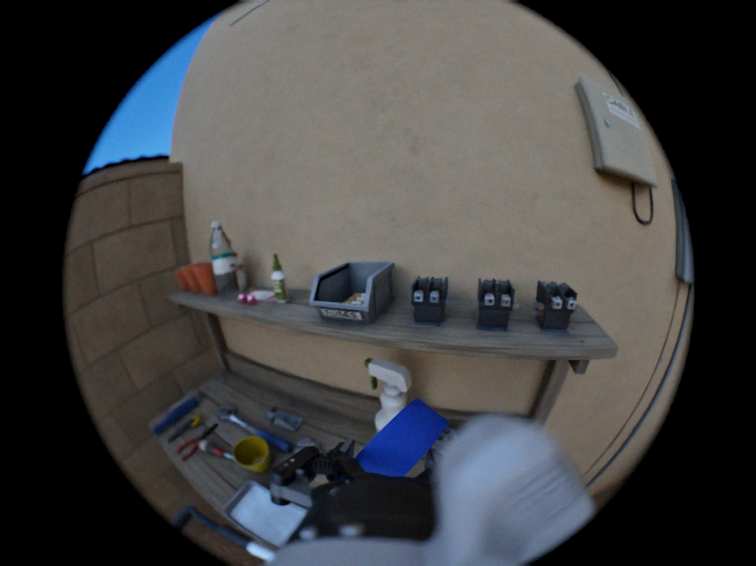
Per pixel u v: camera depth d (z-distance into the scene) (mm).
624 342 319
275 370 765
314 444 523
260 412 641
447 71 310
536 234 358
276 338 699
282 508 329
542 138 295
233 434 533
